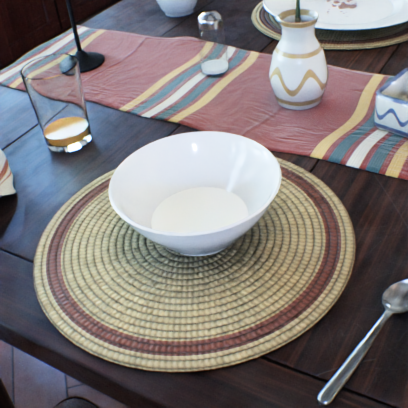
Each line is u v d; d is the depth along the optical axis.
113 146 0.681
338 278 0.478
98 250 0.534
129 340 0.449
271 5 0.926
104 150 0.676
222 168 0.560
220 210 0.537
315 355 0.426
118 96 0.776
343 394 0.397
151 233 0.458
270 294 0.472
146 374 0.427
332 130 0.660
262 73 0.788
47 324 0.475
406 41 0.832
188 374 0.424
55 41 0.951
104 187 0.611
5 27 2.510
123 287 0.494
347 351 0.425
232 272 0.496
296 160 0.622
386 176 0.585
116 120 0.728
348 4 0.937
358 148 0.626
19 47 2.603
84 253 0.533
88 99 0.778
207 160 0.564
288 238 0.522
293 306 0.459
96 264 0.520
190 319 0.460
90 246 0.540
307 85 0.669
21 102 0.797
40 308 0.490
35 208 0.602
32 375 1.341
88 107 0.764
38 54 0.915
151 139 0.684
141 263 0.515
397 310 0.444
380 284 0.473
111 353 0.440
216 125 0.691
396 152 0.613
